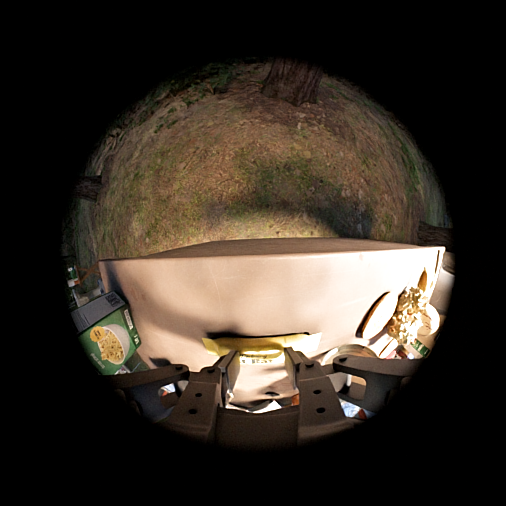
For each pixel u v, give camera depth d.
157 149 0.764
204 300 0.100
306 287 0.096
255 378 0.125
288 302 0.098
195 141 0.777
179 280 0.097
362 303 0.099
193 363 0.123
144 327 0.115
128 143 0.667
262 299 0.098
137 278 0.099
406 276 0.094
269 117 0.719
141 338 0.124
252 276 0.095
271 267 0.093
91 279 1.177
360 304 0.100
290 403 0.167
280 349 0.086
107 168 0.711
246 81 0.519
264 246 0.299
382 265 0.092
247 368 0.119
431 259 0.086
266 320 0.102
